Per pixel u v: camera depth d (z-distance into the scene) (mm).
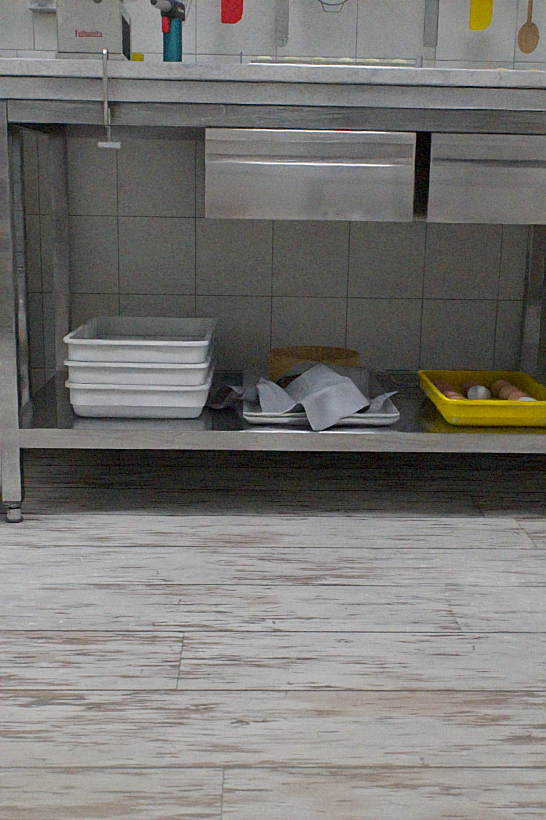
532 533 2064
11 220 1933
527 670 1473
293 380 2364
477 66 2546
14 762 1214
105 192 2585
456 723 1322
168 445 2036
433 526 2095
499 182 1943
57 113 1889
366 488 2352
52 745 1252
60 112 1889
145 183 2584
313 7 2503
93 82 1857
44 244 2609
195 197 2595
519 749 1264
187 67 1845
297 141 1941
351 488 2350
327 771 1208
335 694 1392
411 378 2637
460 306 2679
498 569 1864
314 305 2666
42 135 2550
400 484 2389
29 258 2616
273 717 1328
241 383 2525
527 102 1889
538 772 1214
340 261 2643
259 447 2043
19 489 2045
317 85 1871
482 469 2532
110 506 2184
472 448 2058
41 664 1462
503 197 1949
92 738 1269
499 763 1232
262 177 1927
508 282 2669
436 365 2712
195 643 1538
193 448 2039
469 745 1270
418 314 2680
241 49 2519
